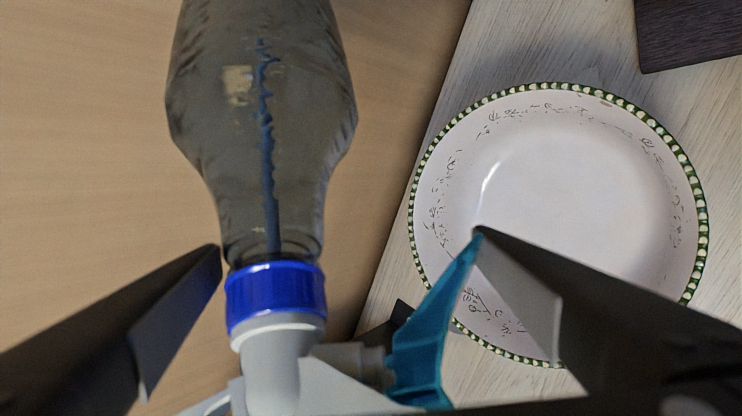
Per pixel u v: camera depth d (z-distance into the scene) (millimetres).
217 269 137
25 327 278
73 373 69
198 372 431
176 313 103
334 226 511
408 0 440
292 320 119
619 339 72
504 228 478
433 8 480
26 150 237
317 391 110
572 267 102
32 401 61
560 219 444
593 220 425
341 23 382
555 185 444
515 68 492
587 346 79
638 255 398
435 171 440
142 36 259
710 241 397
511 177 469
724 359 63
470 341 547
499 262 121
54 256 274
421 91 535
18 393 63
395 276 609
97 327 83
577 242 435
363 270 618
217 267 137
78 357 73
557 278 96
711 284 399
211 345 429
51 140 245
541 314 95
